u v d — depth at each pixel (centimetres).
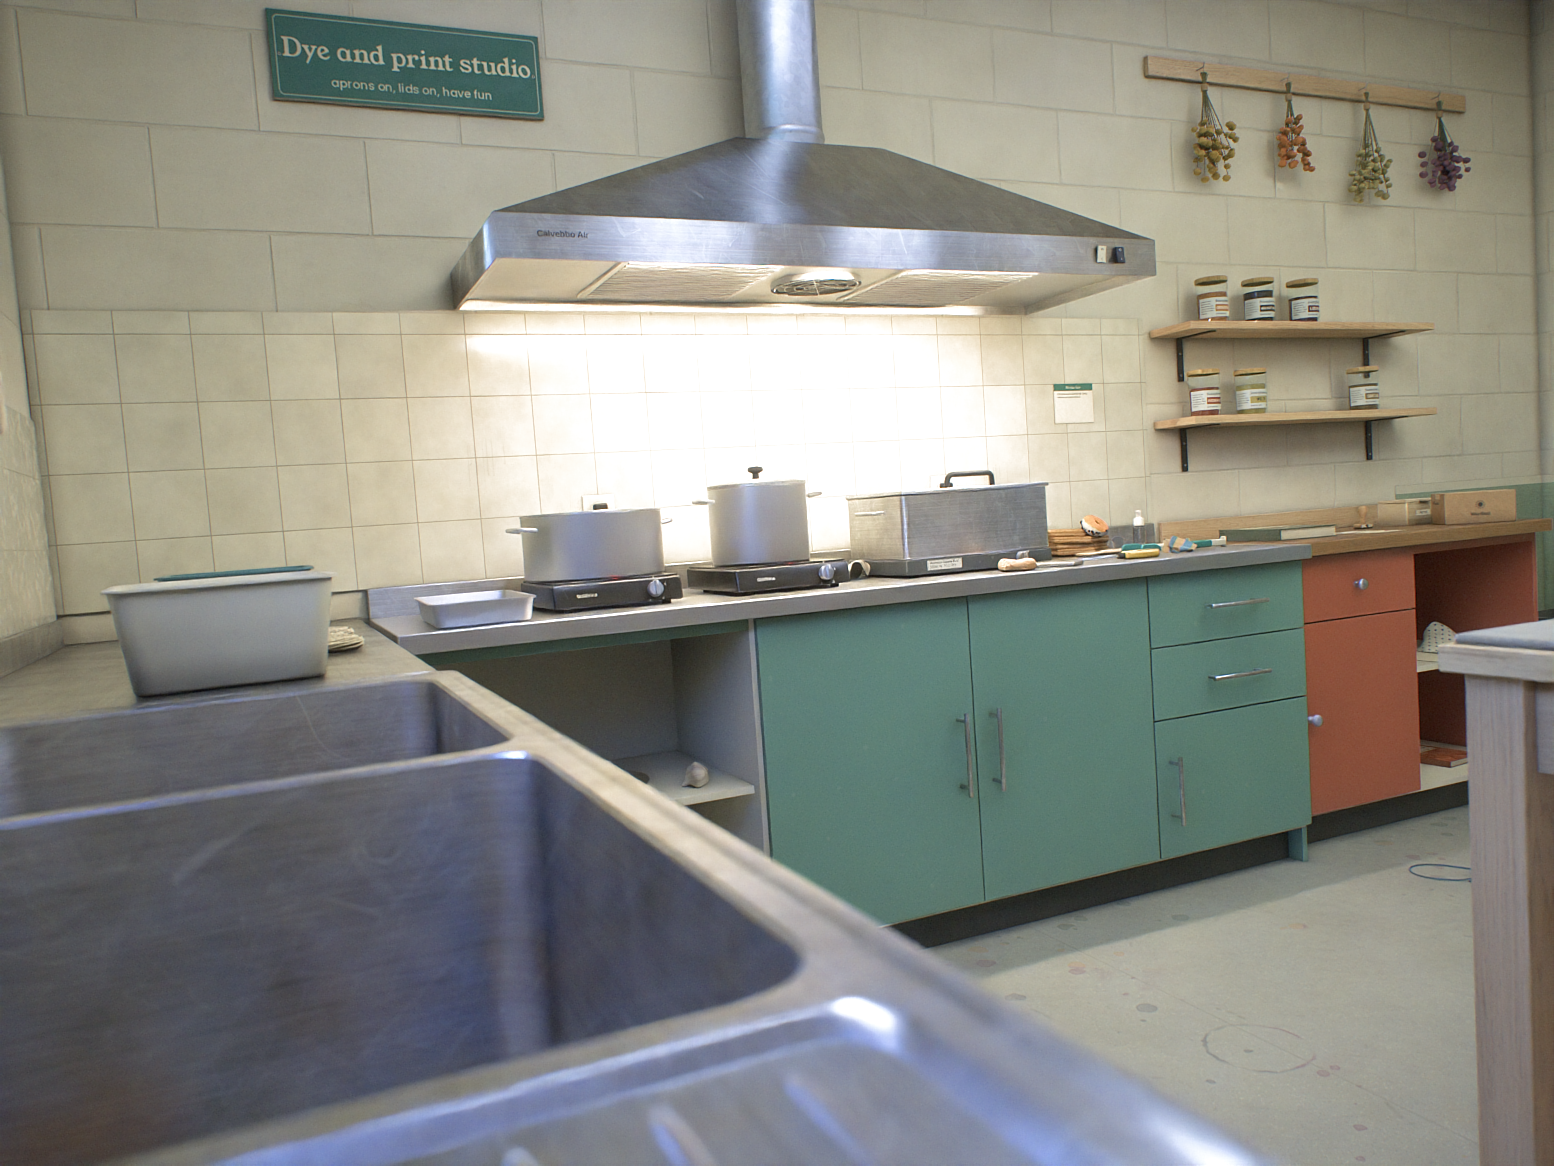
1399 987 242.1
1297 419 372.2
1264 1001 240.0
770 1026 40.1
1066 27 352.3
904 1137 33.5
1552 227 439.4
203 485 259.1
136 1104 83.3
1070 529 347.6
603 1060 38.2
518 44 283.9
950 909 277.9
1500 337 438.9
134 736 135.9
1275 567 315.2
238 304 261.5
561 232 235.7
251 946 86.5
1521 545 375.0
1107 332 361.5
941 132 335.4
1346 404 406.4
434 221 278.4
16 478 220.4
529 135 287.0
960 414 340.3
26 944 80.7
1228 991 245.9
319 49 265.5
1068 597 286.9
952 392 339.0
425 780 91.7
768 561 272.2
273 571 223.0
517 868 93.4
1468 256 430.0
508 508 287.1
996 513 293.8
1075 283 317.0
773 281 285.7
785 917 50.7
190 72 256.1
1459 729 400.5
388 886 90.5
